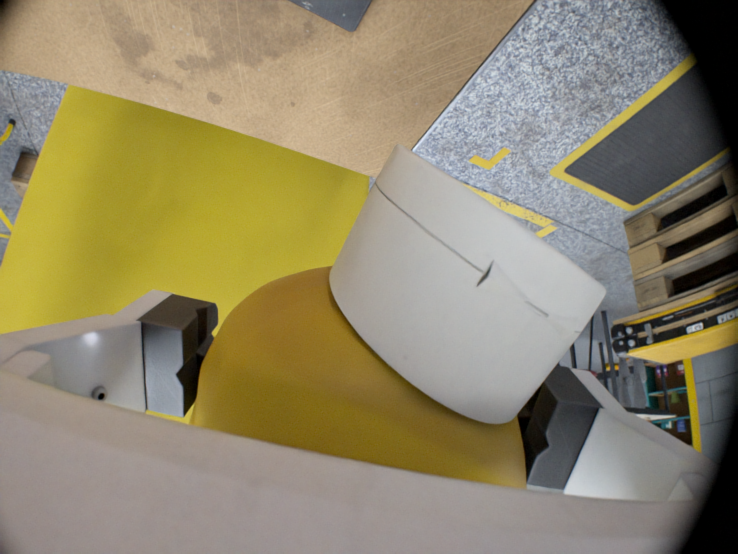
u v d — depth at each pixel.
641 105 1.092
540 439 0.068
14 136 1.406
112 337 0.062
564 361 4.378
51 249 0.694
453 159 1.446
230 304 0.799
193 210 0.824
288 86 0.268
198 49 0.242
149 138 0.831
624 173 1.395
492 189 1.592
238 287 0.815
